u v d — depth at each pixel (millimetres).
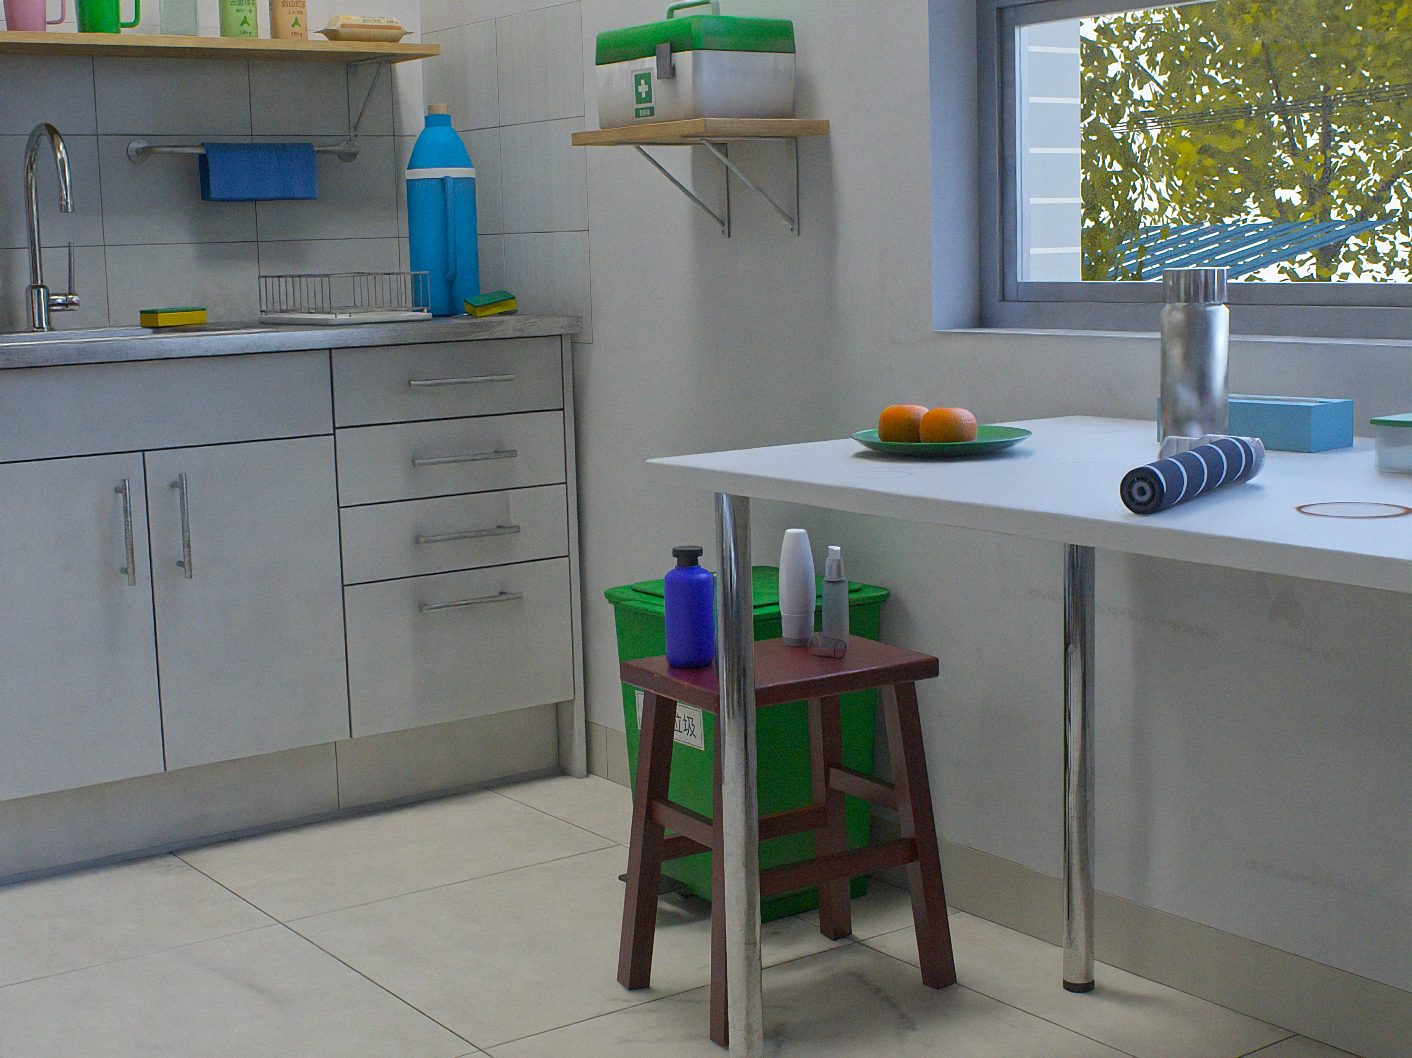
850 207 2960
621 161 3441
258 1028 2545
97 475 3117
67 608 3109
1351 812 2335
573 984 2671
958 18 2814
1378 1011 2329
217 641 3259
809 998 2598
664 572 3463
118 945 2864
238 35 3594
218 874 3184
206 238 3761
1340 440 2135
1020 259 2835
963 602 2848
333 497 3355
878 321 2935
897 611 2968
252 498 3271
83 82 3597
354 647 3404
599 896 3029
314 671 3365
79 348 3041
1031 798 2775
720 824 2444
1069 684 2538
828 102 2976
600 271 3531
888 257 2903
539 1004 2603
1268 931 2454
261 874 3179
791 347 3110
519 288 3762
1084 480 1921
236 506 3256
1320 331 2409
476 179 3852
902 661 2545
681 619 2529
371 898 3047
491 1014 2573
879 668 2520
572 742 3701
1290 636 2382
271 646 3316
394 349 3394
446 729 3599
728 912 2256
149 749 3209
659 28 2946
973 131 2851
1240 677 2451
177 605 3214
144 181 3681
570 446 3616
